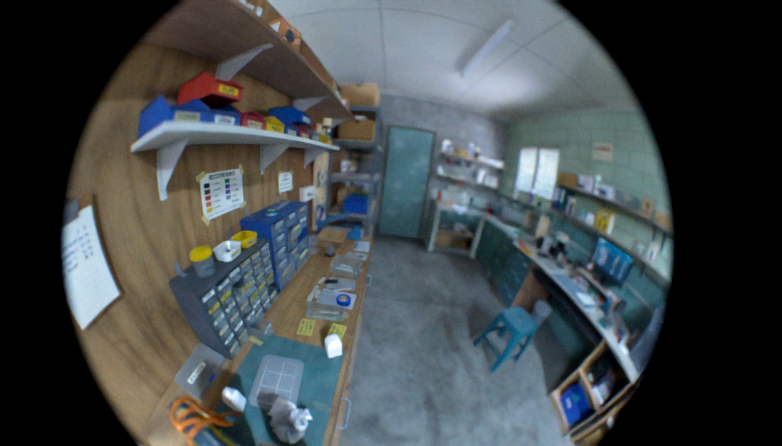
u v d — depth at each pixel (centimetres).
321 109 105.3
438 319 173.8
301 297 74.9
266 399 33.8
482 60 112.5
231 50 24.9
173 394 22.0
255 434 24.0
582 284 101.2
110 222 13.5
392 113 284.0
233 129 30.1
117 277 15.6
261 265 61.0
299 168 110.2
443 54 125.5
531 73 92.8
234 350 44.8
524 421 62.9
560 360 101.5
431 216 324.5
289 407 32.9
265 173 76.2
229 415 25.8
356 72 202.2
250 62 34.9
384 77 213.0
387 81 226.6
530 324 104.5
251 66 37.7
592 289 90.1
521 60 82.3
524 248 164.3
